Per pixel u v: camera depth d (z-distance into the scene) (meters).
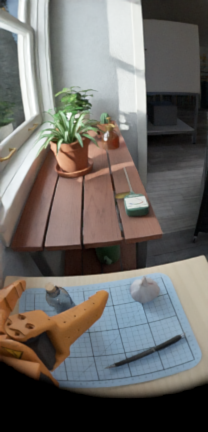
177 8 2.436
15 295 0.131
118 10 0.972
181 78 2.365
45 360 0.067
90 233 0.458
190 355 0.202
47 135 0.629
